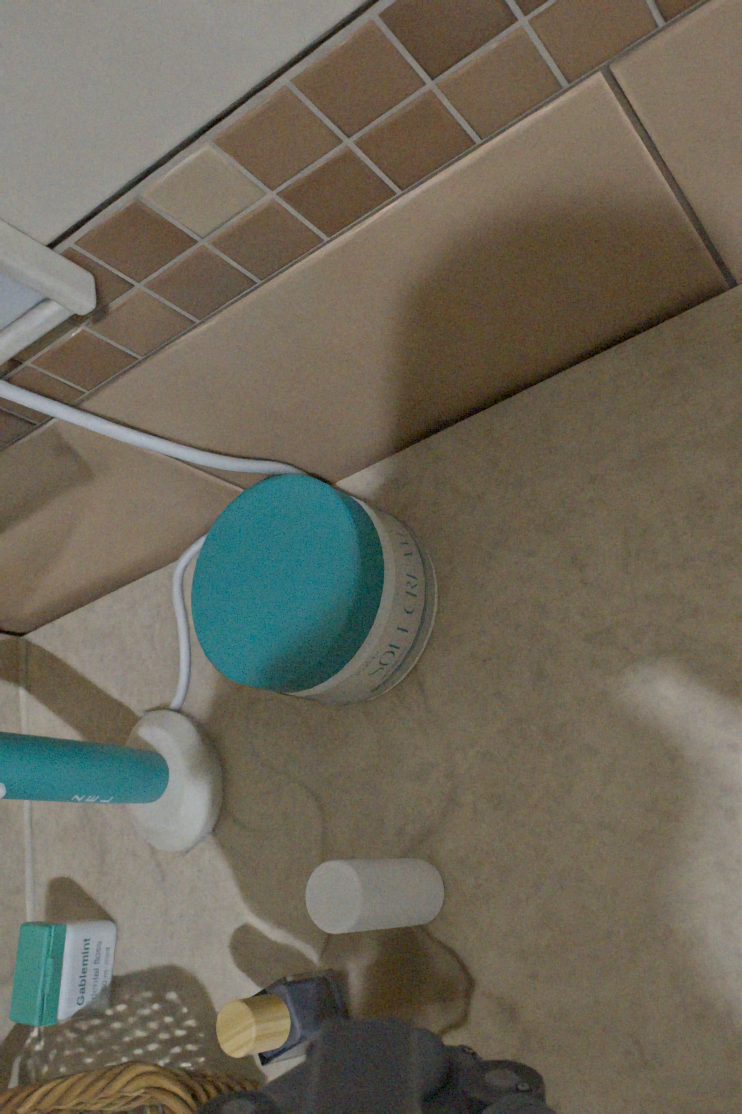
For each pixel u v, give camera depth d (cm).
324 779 47.3
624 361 43.6
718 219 38.4
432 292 39.5
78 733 58.0
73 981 49.4
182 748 50.4
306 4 27.1
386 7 27.7
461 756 43.4
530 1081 23.8
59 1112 46.6
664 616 39.8
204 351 40.5
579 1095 37.2
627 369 43.4
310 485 43.2
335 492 42.4
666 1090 35.5
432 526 47.3
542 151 33.5
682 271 41.0
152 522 53.5
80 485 48.6
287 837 47.7
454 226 36.2
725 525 39.3
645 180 35.7
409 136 32.0
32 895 56.6
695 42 30.5
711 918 36.1
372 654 42.7
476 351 43.8
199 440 46.6
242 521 45.0
